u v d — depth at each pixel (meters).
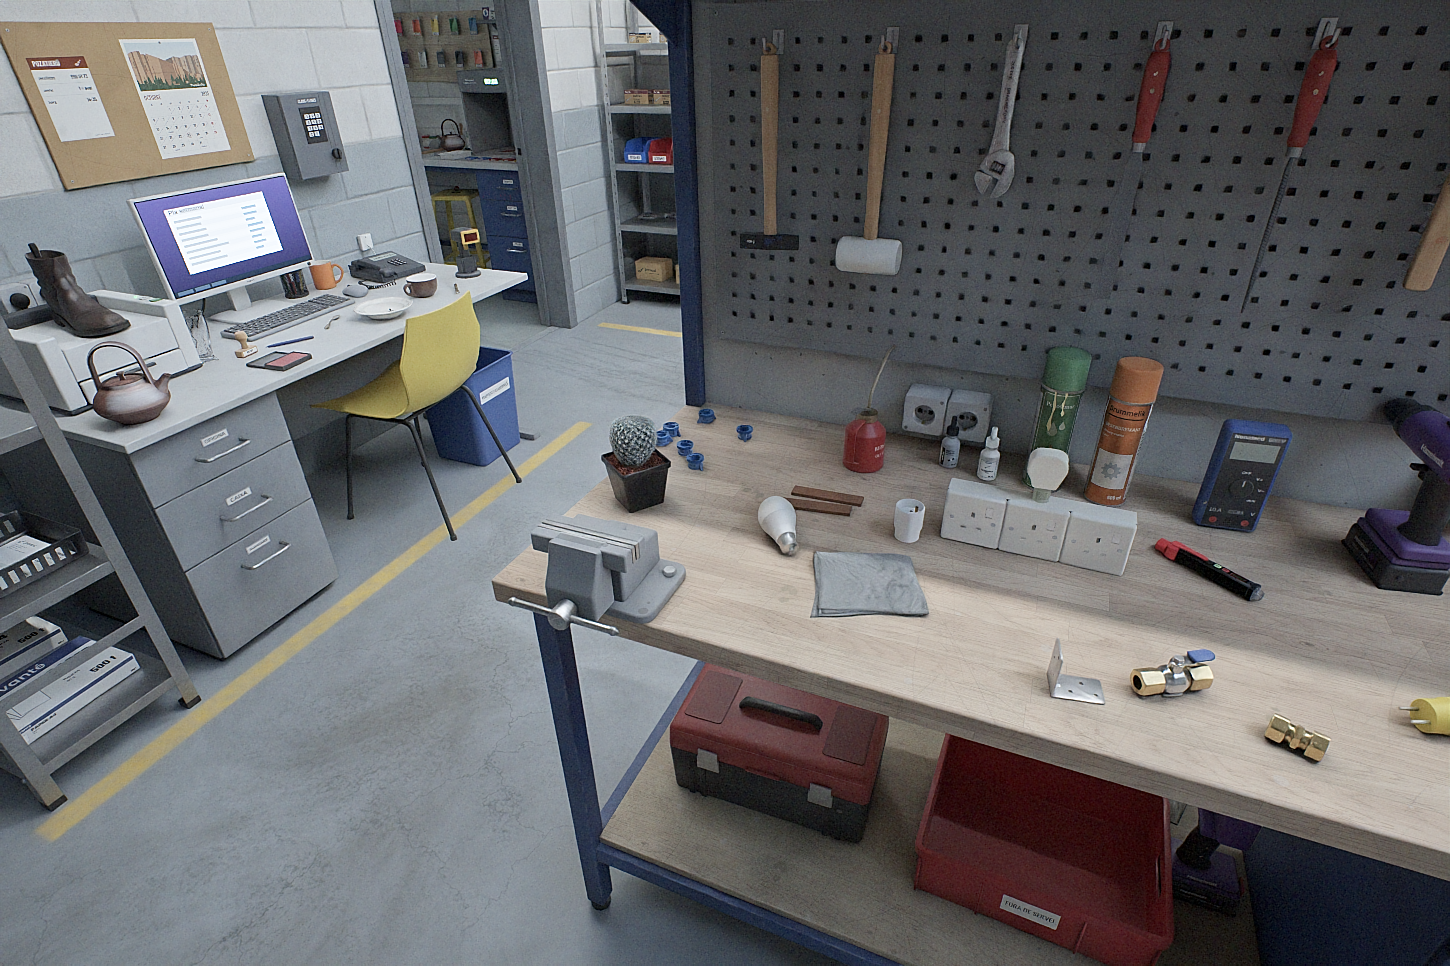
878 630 1.000
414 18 5.187
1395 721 0.856
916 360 1.373
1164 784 0.812
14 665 2.033
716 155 1.338
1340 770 0.801
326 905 1.594
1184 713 0.871
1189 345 1.187
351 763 1.907
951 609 1.034
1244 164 1.053
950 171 1.203
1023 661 0.947
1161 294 1.169
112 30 2.245
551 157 4.226
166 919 1.575
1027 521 1.105
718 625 1.014
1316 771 0.800
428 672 2.176
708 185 1.393
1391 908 0.931
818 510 1.245
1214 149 1.058
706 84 1.309
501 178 4.750
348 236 3.136
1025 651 0.962
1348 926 1.017
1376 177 1.005
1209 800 0.799
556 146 4.268
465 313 2.639
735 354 1.540
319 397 2.809
